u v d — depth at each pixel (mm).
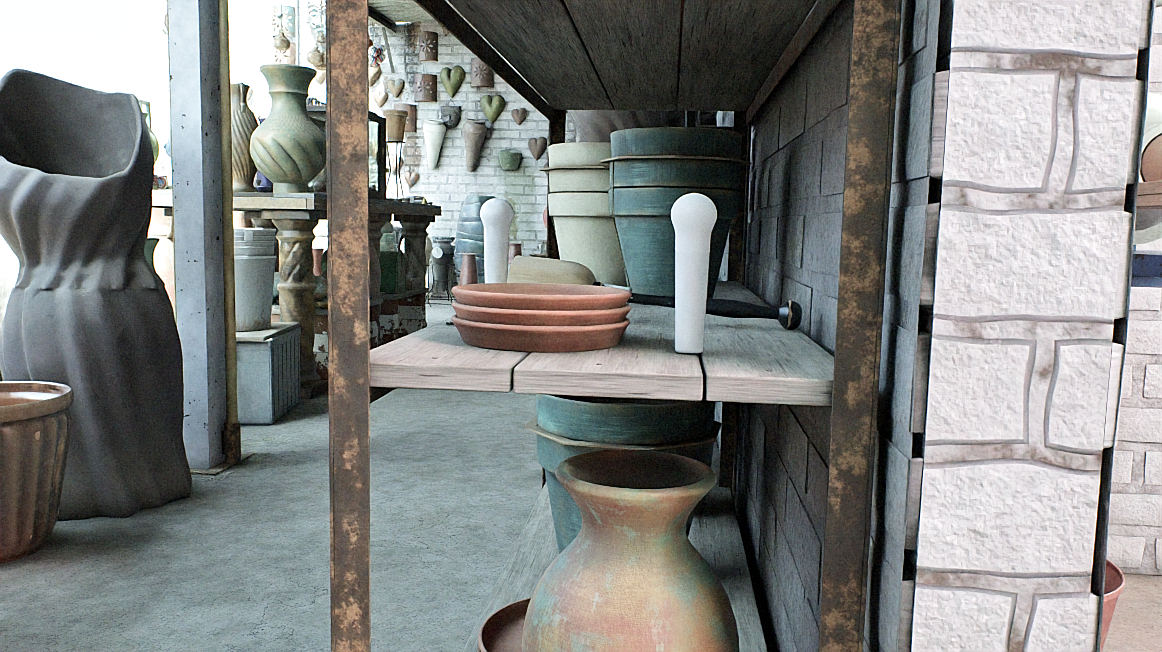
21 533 1851
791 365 783
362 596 766
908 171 679
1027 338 639
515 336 820
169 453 2254
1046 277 633
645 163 1299
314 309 3675
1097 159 621
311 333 3658
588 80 1612
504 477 2548
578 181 1557
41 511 1881
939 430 652
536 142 9061
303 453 2761
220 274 2571
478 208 7739
